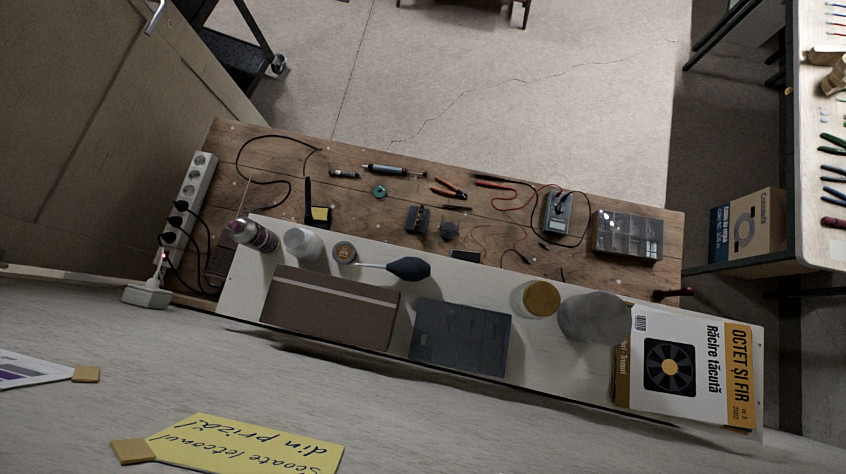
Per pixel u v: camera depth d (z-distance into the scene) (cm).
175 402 32.9
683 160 205.1
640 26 226.1
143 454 22.6
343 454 30.2
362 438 34.8
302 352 75.4
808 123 128.6
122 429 25.7
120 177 113.6
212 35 205.1
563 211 112.0
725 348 76.3
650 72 218.4
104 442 23.5
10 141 85.0
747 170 203.2
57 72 90.5
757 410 74.6
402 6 231.7
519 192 117.7
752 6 173.2
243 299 81.1
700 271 167.7
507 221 115.5
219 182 119.7
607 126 210.5
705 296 187.5
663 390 74.6
